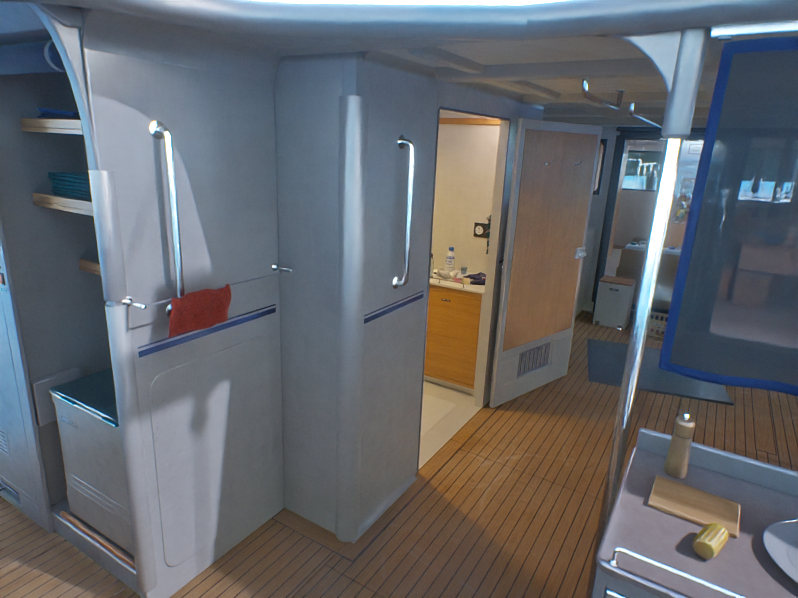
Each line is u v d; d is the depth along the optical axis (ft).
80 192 6.538
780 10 3.814
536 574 7.352
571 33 4.603
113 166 5.130
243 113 6.337
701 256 4.559
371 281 7.067
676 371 4.882
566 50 5.554
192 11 4.743
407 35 4.929
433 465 9.727
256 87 6.434
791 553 3.823
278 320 7.517
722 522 4.070
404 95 6.935
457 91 8.176
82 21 4.648
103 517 7.063
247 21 4.954
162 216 5.669
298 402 7.736
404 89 6.910
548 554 7.722
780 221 4.250
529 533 8.123
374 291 7.176
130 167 5.275
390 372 7.975
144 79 5.238
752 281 4.414
